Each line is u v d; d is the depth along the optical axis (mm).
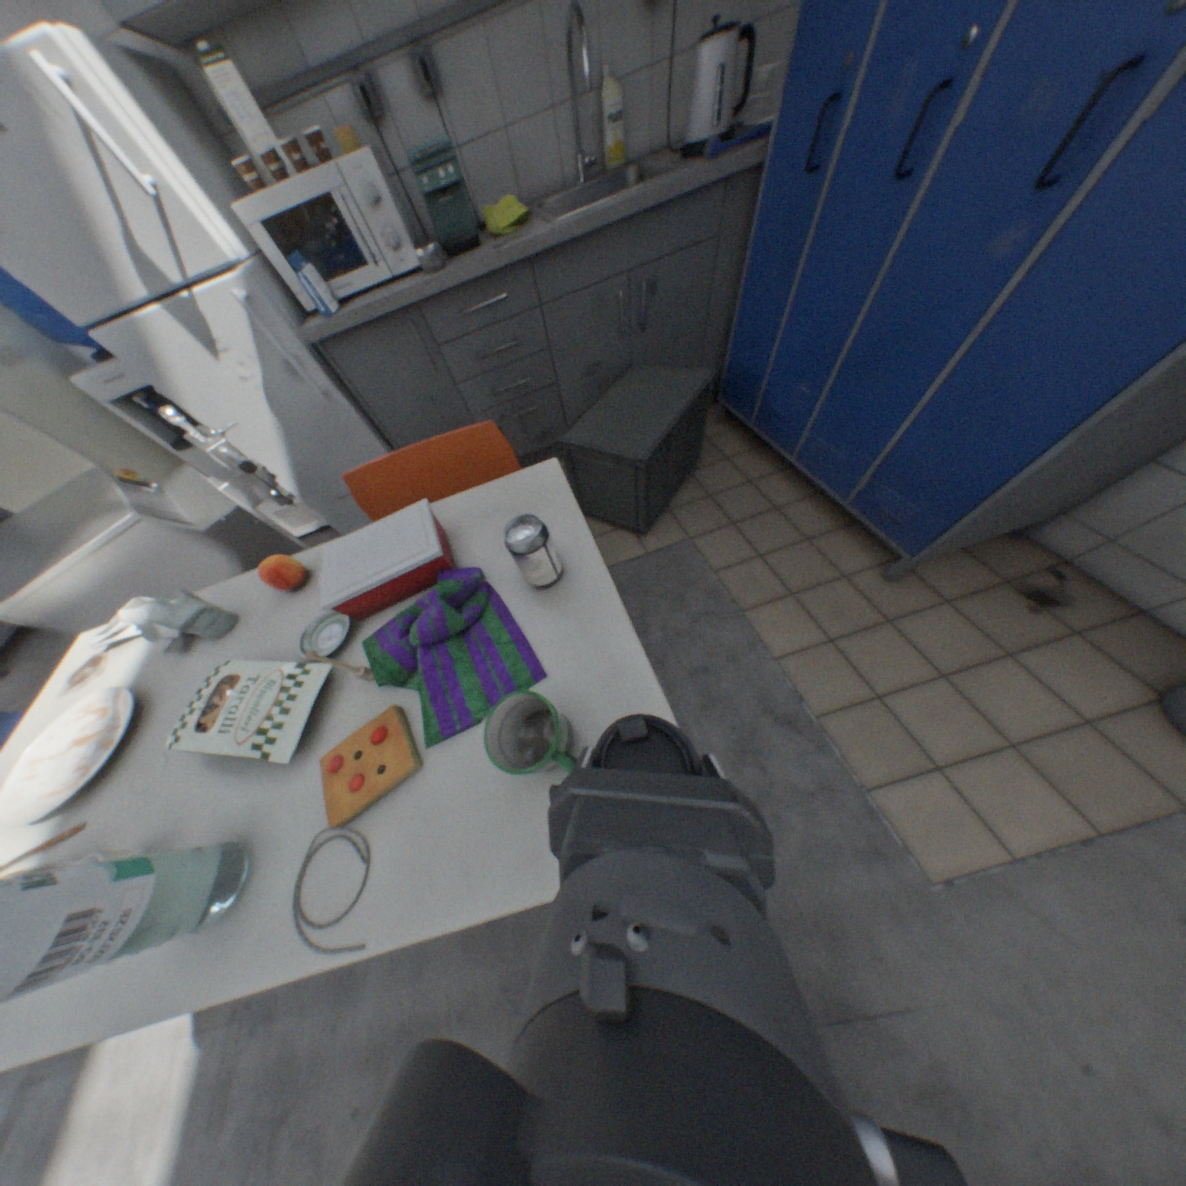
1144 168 478
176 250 895
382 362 1233
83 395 1361
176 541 881
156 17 797
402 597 551
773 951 94
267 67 1003
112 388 1267
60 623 781
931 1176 75
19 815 480
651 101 1241
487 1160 56
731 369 1467
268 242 996
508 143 1233
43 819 489
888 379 888
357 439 1416
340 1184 56
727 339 1503
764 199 1046
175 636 605
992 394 708
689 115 1071
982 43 571
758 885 123
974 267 670
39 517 929
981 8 560
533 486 643
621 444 1149
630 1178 52
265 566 598
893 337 844
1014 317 642
